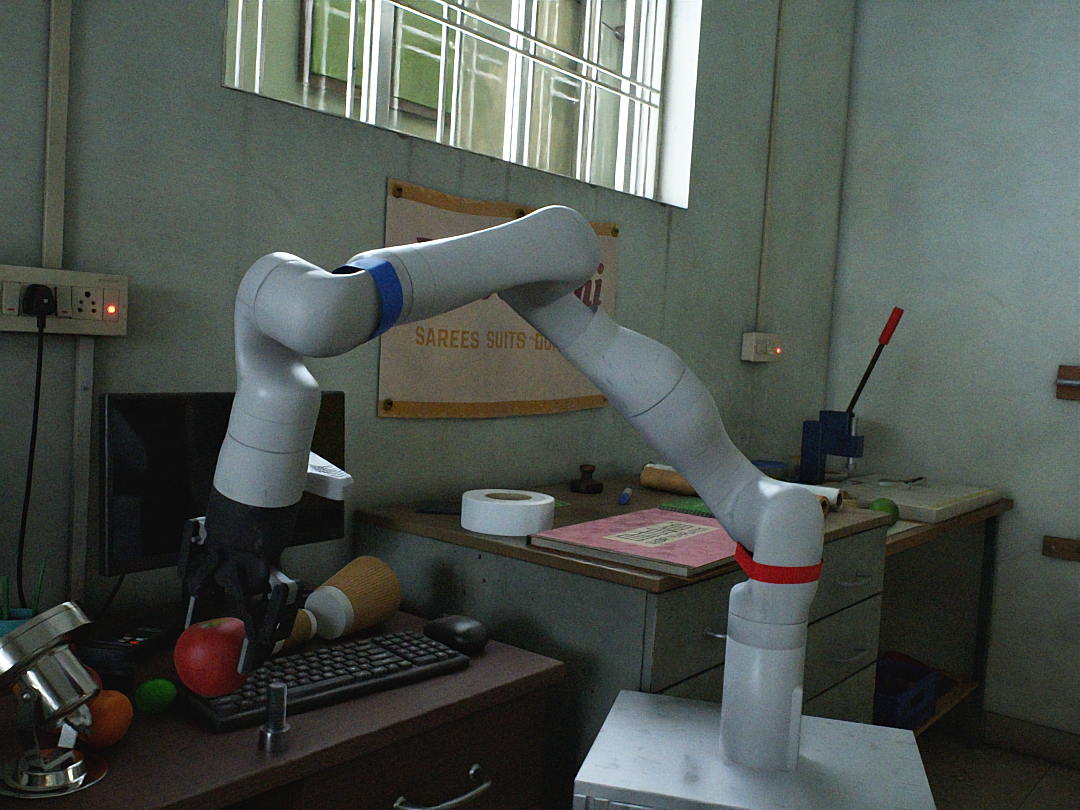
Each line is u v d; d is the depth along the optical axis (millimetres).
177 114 1493
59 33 1340
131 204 1448
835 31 3276
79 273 1357
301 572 1742
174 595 1552
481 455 2086
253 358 824
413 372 1900
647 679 1426
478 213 2006
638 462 2558
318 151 1699
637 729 1249
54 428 1386
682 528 1711
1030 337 3056
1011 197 3089
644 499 2117
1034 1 3049
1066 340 2995
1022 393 3071
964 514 2698
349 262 871
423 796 1191
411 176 1870
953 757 3000
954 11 3193
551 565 1524
